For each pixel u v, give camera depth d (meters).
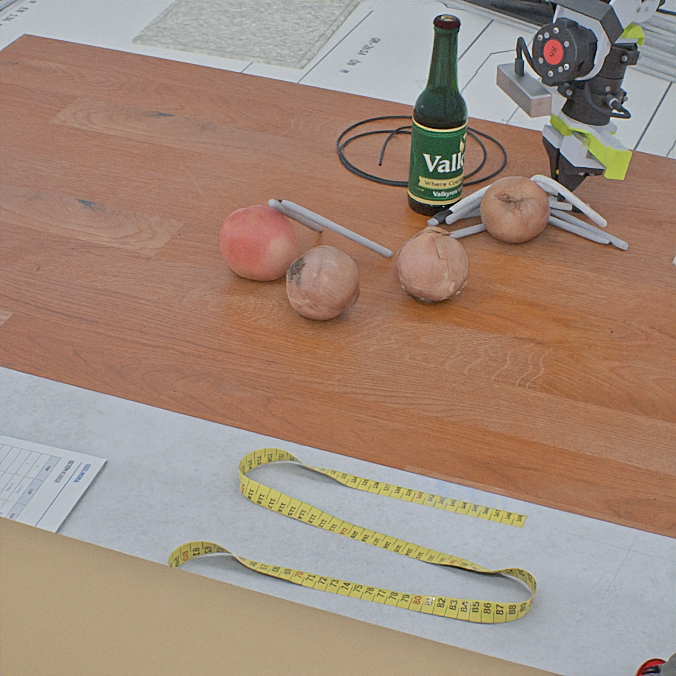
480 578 1.477
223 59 2.356
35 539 0.991
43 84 2.269
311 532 1.520
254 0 2.528
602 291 1.879
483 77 2.339
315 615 0.952
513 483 1.588
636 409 1.695
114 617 0.934
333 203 2.021
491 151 2.151
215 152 2.119
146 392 1.687
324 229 1.969
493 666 0.921
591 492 1.581
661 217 2.027
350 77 2.321
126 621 0.932
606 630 1.426
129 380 1.703
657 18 2.497
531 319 1.826
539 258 1.933
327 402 1.685
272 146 2.138
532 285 1.884
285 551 1.497
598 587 1.471
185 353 1.747
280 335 1.781
